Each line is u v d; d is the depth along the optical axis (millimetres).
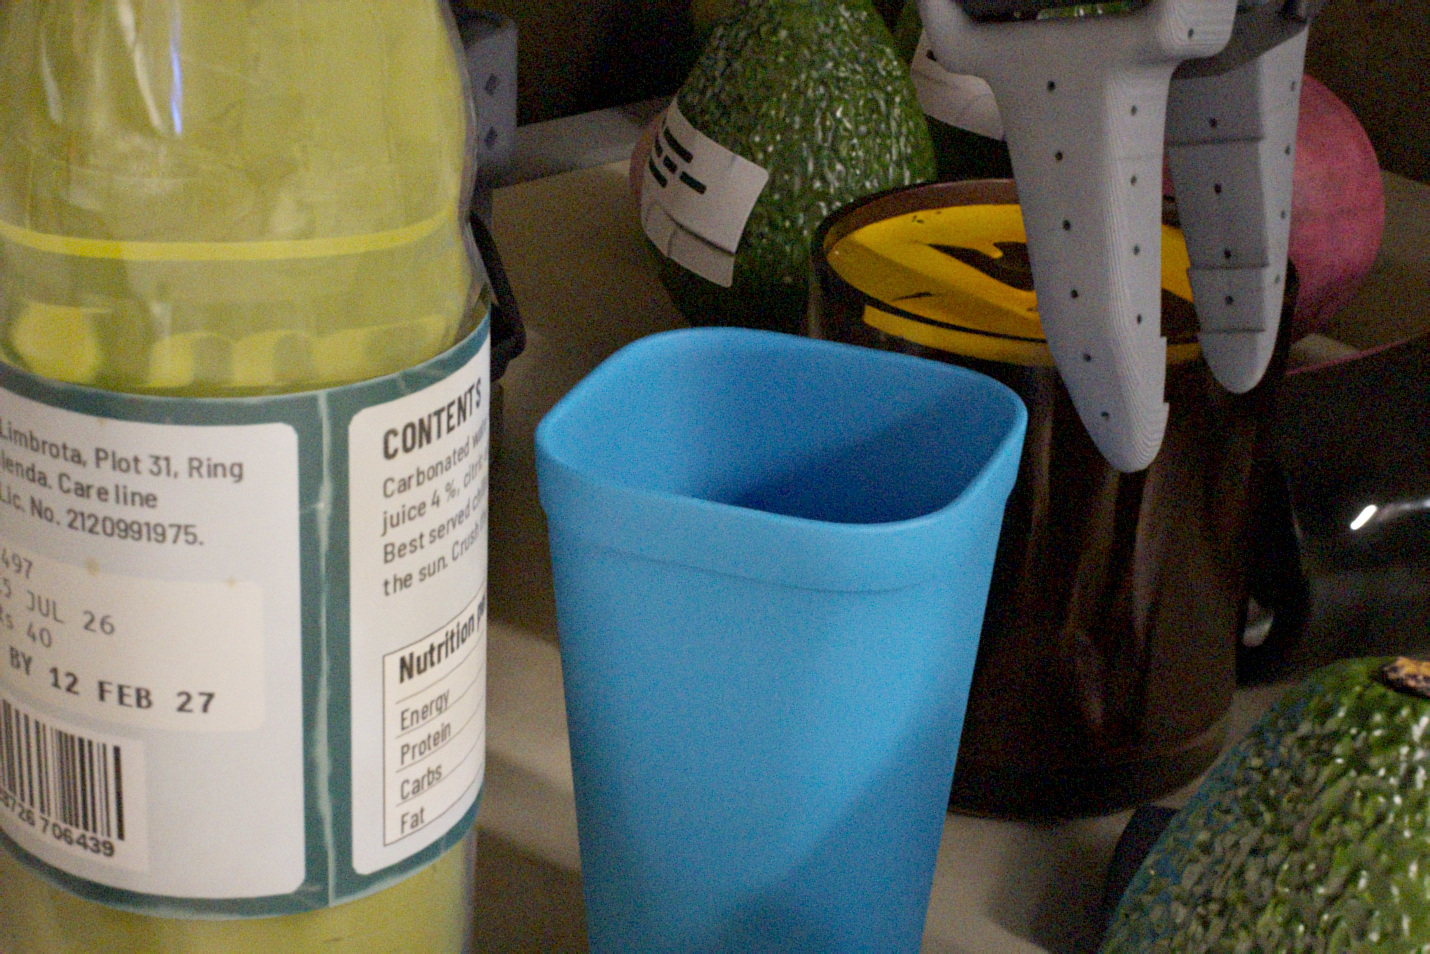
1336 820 365
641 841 432
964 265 530
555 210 803
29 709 377
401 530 369
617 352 449
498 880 500
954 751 446
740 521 400
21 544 367
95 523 359
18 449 361
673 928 437
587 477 407
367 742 378
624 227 793
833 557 399
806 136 665
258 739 371
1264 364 470
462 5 534
